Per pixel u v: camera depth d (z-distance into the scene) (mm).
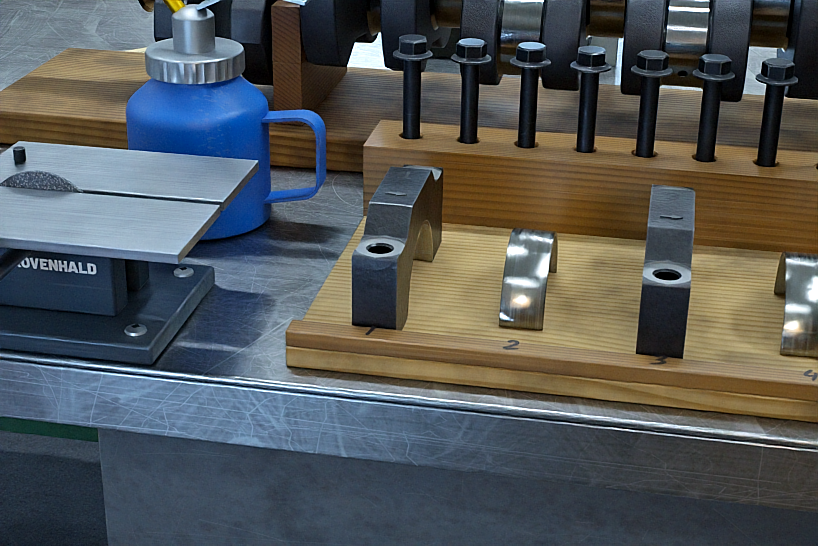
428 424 597
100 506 2012
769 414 581
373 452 609
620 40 1127
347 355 609
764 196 705
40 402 633
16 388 632
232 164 672
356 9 857
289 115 738
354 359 609
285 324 655
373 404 599
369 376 610
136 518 689
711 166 713
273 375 610
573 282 678
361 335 606
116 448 673
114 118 860
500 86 932
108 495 686
